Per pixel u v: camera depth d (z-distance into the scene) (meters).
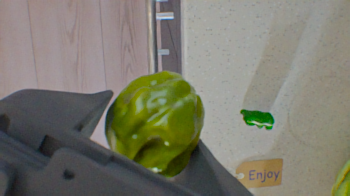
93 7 1.190
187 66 0.367
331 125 0.398
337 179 0.382
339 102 0.390
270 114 0.381
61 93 0.136
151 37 0.438
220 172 0.150
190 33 0.356
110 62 1.253
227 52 0.365
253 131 0.394
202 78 0.372
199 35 0.358
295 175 0.416
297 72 0.376
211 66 0.368
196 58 0.365
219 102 0.381
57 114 0.114
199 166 0.164
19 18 1.184
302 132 0.399
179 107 0.164
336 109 0.392
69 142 0.105
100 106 0.150
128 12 1.202
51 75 1.254
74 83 1.268
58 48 1.225
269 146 0.401
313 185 0.422
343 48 0.370
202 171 0.158
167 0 0.753
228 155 0.402
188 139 0.165
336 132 0.402
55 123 0.106
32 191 0.095
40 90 0.126
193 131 0.166
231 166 0.407
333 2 0.354
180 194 0.111
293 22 0.359
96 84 1.274
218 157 0.402
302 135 0.400
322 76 0.379
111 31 1.219
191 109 0.166
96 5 1.188
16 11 1.176
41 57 1.231
